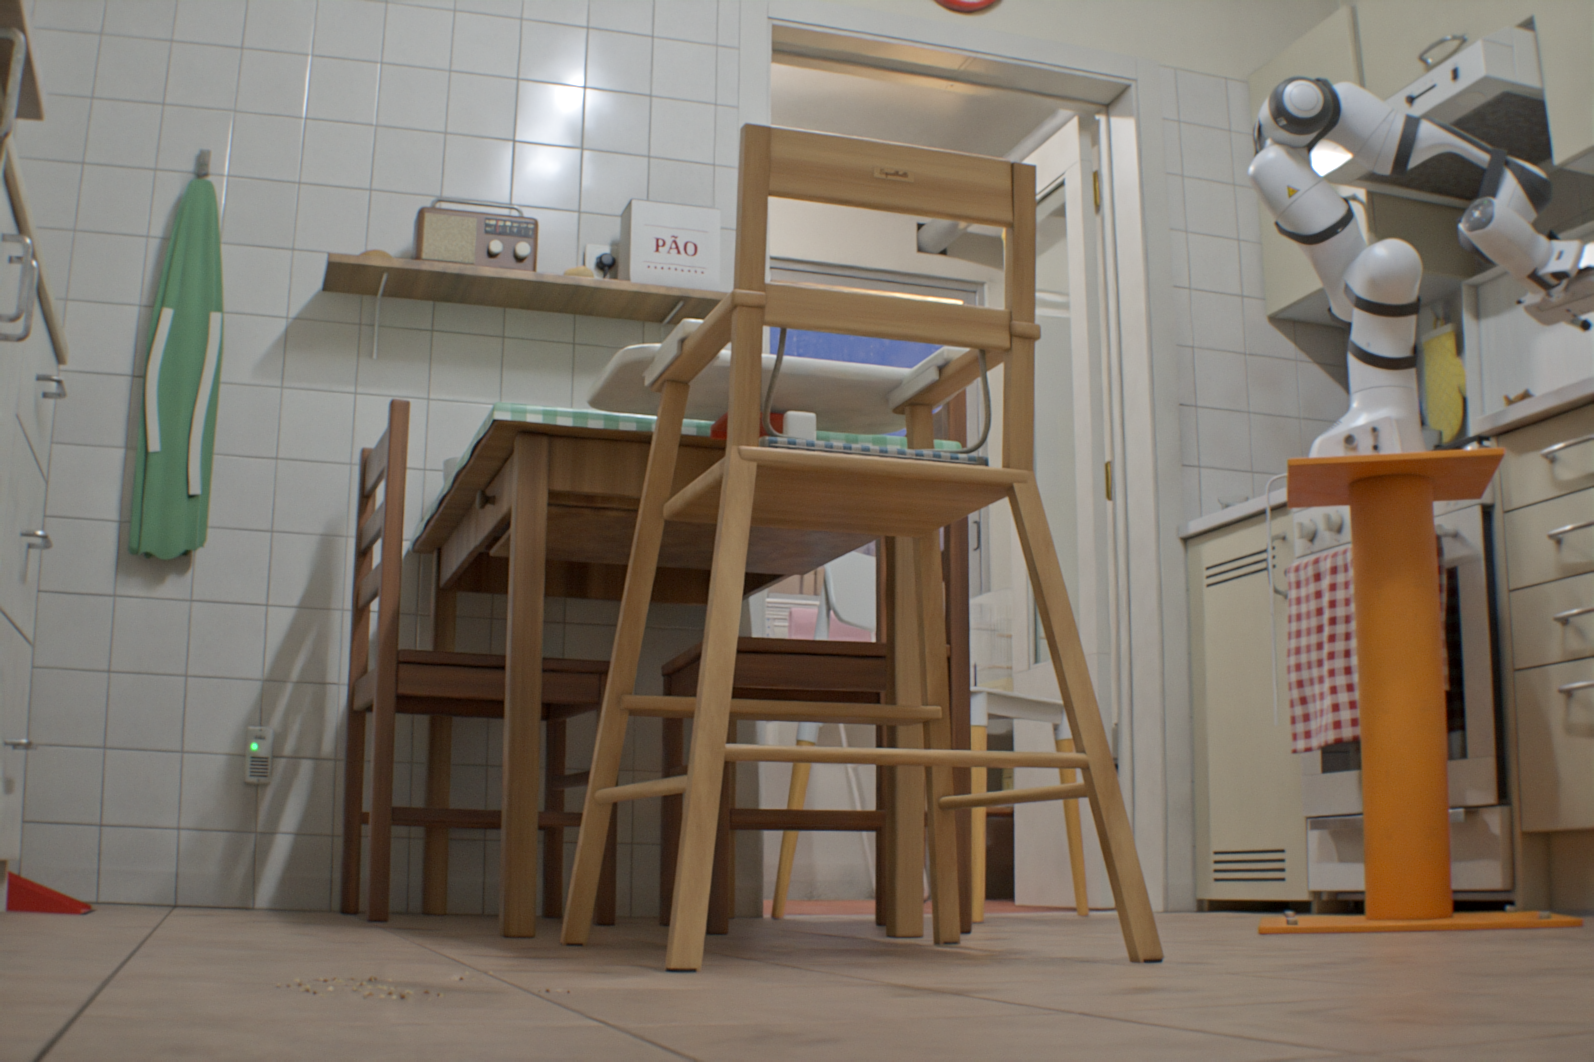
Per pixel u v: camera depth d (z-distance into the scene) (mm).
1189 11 4335
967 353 2124
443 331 3590
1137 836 3977
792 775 3543
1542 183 2777
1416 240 3851
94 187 3419
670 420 2201
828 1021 1131
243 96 3549
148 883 3209
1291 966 1673
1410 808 2614
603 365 3680
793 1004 1268
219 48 3551
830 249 6204
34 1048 811
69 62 3447
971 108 5586
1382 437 2738
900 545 2633
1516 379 3698
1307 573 3395
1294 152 2865
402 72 3665
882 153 1986
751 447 1898
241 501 3398
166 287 3380
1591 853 2791
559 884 3309
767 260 3840
